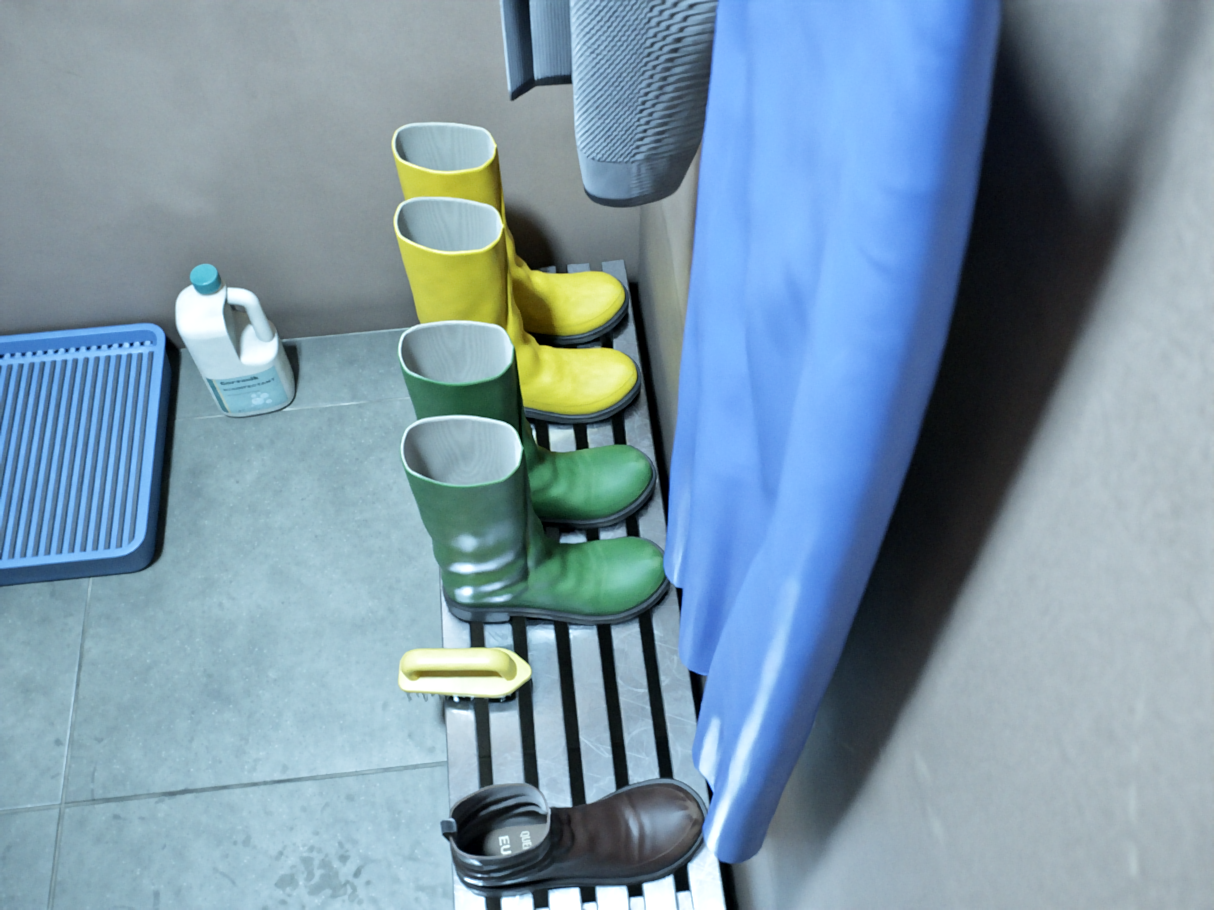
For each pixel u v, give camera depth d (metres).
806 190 0.424
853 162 0.339
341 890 1.503
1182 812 0.359
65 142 1.553
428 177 1.438
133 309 1.850
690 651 0.957
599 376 1.650
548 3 0.834
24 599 1.715
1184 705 0.352
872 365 0.379
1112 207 0.366
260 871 1.516
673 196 1.388
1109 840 0.411
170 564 1.742
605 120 0.816
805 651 0.553
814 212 0.411
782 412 0.541
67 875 1.515
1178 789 0.361
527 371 1.598
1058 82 0.393
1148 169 0.343
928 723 0.604
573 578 1.463
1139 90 0.344
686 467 0.857
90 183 1.619
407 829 1.542
